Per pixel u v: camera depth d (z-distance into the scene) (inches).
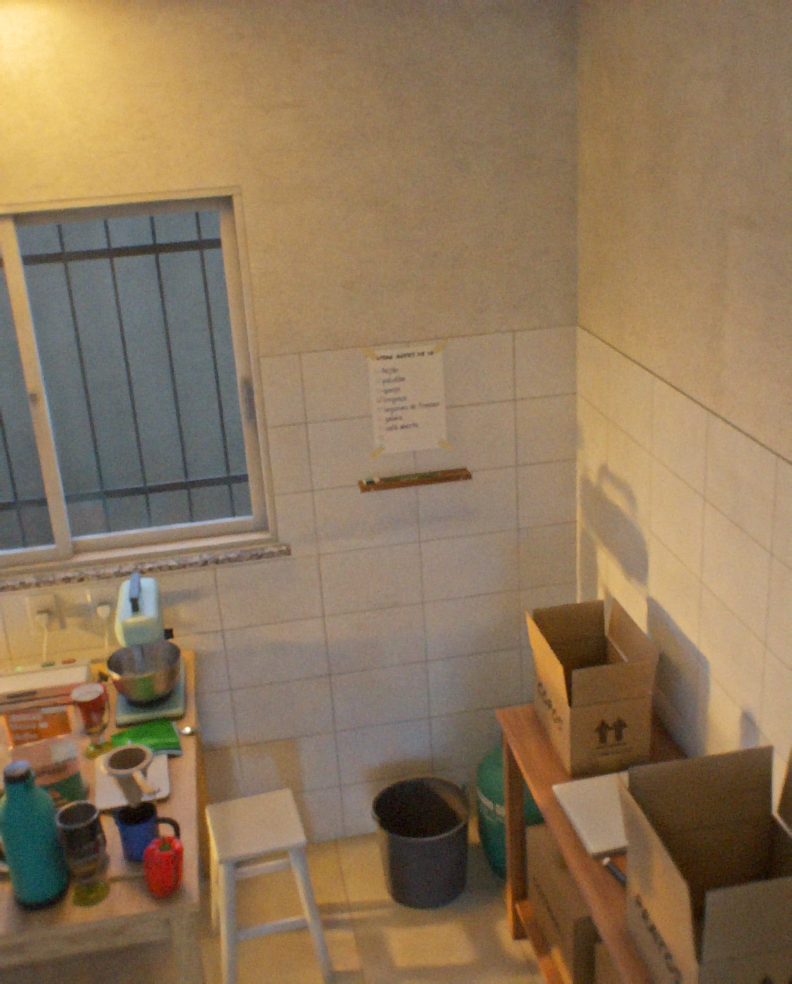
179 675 116.68
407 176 115.64
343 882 134.59
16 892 89.86
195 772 106.32
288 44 109.32
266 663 131.78
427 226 117.77
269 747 135.75
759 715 90.28
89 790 104.63
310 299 118.24
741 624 91.58
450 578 132.20
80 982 122.33
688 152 91.45
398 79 112.22
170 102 109.24
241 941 126.57
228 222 116.22
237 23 107.88
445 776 141.70
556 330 123.96
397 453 125.64
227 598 128.05
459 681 137.27
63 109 107.78
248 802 121.38
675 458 101.06
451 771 141.60
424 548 130.26
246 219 114.29
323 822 140.85
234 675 131.58
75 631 126.17
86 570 123.29
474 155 116.10
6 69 105.74
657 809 83.05
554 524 132.17
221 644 129.91
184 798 102.60
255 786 137.29
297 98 111.16
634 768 81.88
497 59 113.24
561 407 127.22
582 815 98.20
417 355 122.04
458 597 133.26
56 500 121.67
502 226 119.16
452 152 115.61
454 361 123.12
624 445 113.70
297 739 136.05
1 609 123.74
